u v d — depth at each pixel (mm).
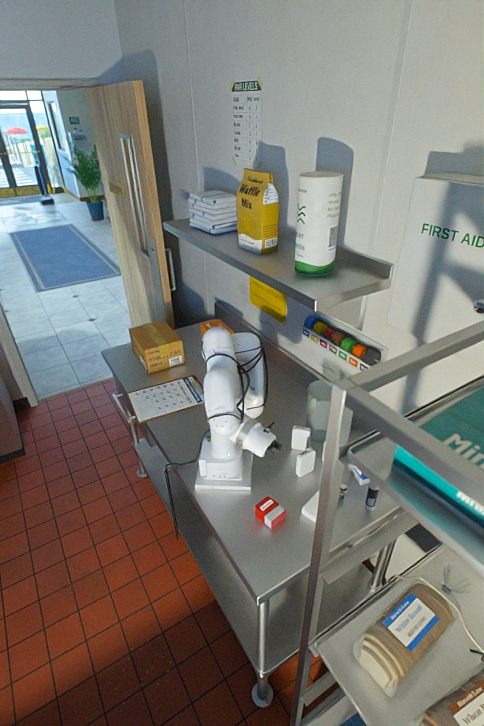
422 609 933
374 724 849
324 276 1241
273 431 1541
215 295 2344
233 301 2171
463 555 468
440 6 886
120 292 5101
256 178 1360
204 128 1883
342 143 1227
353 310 1349
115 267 5909
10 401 2900
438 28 903
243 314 2119
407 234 994
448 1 870
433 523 496
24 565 2060
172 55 1928
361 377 571
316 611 894
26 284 5405
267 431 1002
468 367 1095
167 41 1928
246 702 1565
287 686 1605
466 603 1050
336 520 1205
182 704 1564
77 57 2333
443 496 526
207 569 1756
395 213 1143
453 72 904
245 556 1115
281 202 1564
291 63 1304
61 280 5505
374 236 1228
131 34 2237
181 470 1386
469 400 627
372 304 1323
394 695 890
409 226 983
